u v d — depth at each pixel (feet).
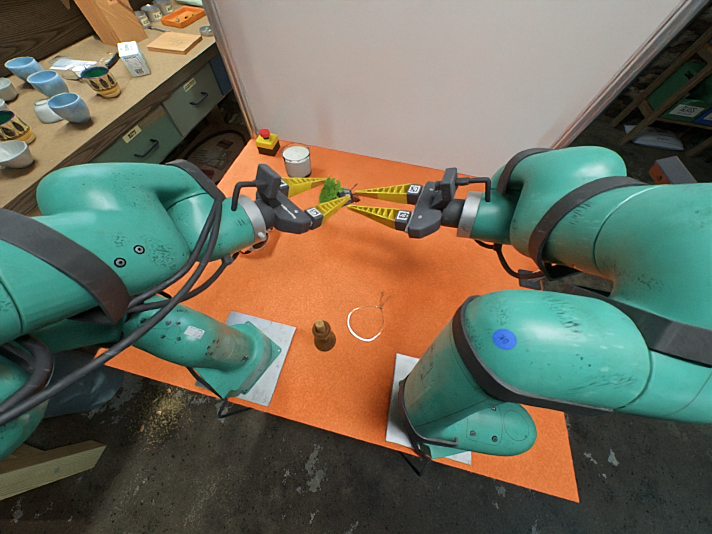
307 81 2.451
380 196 1.504
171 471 3.389
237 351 1.377
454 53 1.985
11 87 2.568
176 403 3.789
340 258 2.313
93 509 3.172
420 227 1.233
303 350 1.891
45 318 0.496
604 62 1.820
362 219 2.558
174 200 0.878
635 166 7.098
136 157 2.897
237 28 2.192
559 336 0.438
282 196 1.277
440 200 1.194
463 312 0.599
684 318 0.428
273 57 2.332
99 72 2.669
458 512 3.286
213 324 1.133
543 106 2.158
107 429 3.596
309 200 2.663
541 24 1.728
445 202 1.178
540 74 1.971
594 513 3.327
